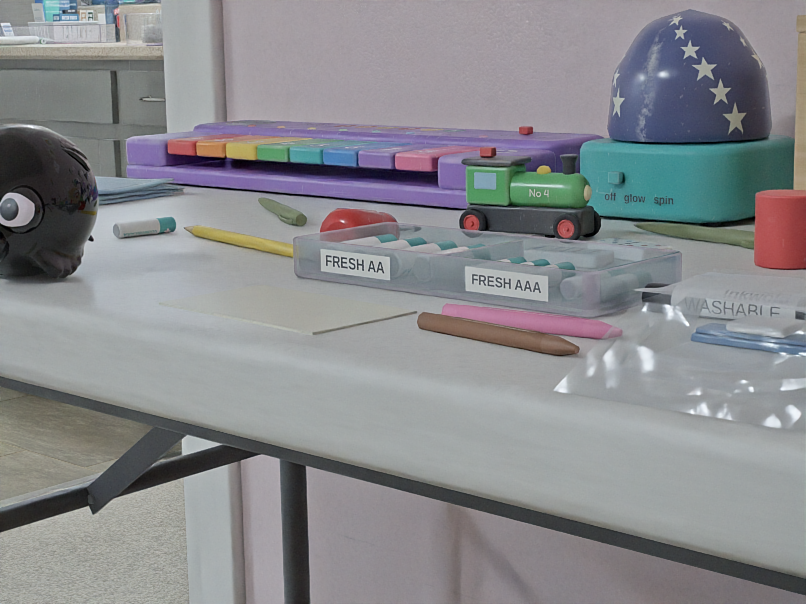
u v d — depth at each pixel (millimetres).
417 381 590
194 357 678
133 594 2364
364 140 1239
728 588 1222
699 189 973
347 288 782
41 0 4231
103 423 3389
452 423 578
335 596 1545
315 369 627
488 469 569
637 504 525
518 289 713
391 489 1467
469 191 951
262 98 1509
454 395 577
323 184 1175
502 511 618
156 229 994
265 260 880
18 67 3669
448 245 814
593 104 1241
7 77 3673
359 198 1152
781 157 1013
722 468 499
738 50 996
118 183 1221
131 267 864
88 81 3457
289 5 1463
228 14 1524
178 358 686
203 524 1659
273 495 1588
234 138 1290
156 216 1094
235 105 1537
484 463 570
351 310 715
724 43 993
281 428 645
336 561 1536
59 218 807
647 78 995
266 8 1485
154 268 859
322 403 626
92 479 2963
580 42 1241
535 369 593
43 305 760
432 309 720
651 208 996
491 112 1315
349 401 615
